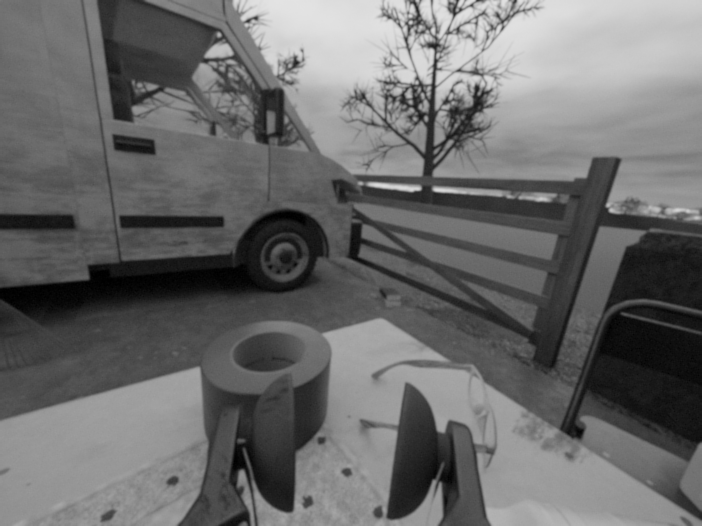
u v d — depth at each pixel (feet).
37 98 4.752
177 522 0.703
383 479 0.858
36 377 4.399
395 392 1.225
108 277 8.454
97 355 5.004
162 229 6.205
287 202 7.691
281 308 7.402
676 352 2.221
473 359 5.864
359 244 9.631
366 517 0.746
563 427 2.336
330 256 8.984
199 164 6.280
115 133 5.381
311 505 0.762
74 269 5.569
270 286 8.080
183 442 0.920
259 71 6.510
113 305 6.810
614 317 2.390
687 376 2.204
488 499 0.830
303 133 7.445
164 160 5.908
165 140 5.832
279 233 7.829
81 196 5.353
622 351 2.413
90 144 5.240
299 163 7.596
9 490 0.756
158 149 5.806
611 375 4.957
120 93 5.853
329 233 8.733
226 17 5.893
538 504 0.681
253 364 1.123
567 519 0.647
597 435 2.301
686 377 2.208
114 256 5.867
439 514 0.780
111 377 4.517
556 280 5.552
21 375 4.417
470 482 0.247
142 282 8.301
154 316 6.464
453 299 7.730
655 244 4.467
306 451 0.910
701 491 1.806
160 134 5.761
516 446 1.014
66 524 0.684
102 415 0.995
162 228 6.201
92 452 0.867
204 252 6.814
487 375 5.382
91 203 5.456
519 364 5.836
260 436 0.274
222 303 7.397
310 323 6.751
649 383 4.586
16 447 0.866
